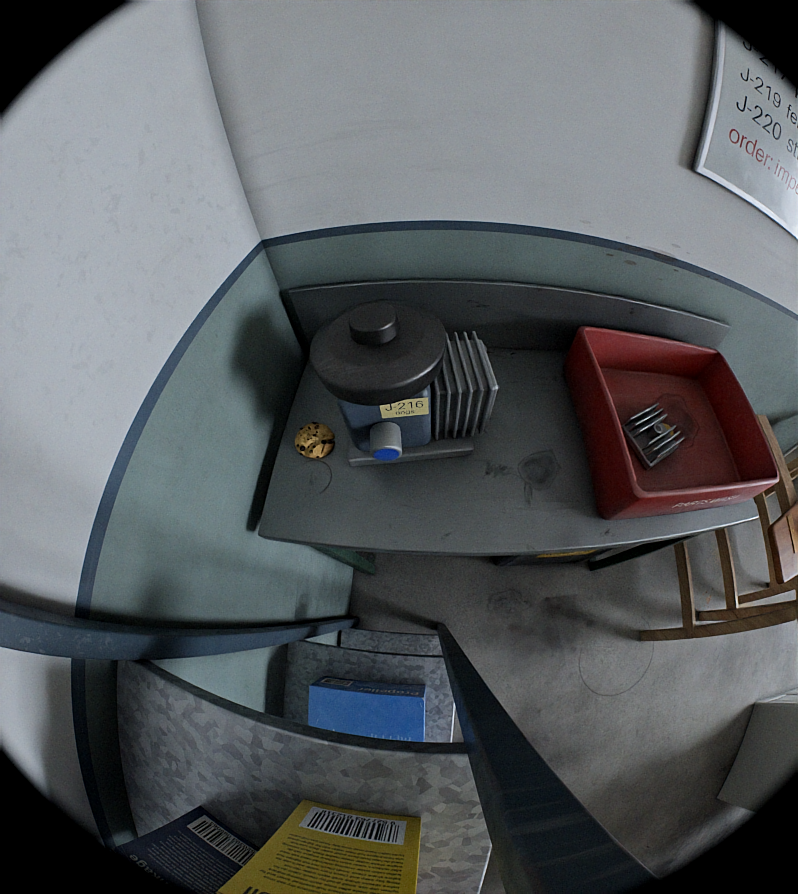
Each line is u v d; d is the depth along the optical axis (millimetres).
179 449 314
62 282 128
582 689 795
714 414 491
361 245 463
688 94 119
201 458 356
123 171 142
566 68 168
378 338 332
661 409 462
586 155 280
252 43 137
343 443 523
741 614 557
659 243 367
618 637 885
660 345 489
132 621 199
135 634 168
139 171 162
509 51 165
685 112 149
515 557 901
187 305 305
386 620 1030
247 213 385
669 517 402
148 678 148
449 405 403
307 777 118
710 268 366
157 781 83
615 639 883
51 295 120
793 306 324
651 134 210
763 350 475
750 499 383
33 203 65
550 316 535
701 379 533
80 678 105
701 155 191
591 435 458
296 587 632
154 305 250
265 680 431
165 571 268
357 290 521
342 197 386
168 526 285
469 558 1141
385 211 408
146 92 102
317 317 578
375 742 146
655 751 526
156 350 266
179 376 309
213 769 109
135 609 208
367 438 443
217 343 378
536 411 533
